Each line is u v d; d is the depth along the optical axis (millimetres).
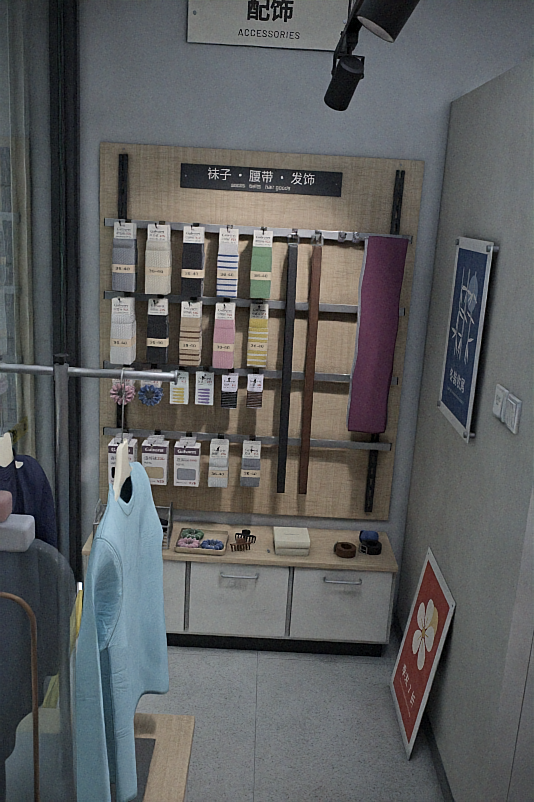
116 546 1451
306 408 3007
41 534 1849
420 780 2504
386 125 2921
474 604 2247
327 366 3137
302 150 2945
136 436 3163
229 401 3027
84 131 2932
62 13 2774
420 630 2744
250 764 2532
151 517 1817
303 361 3133
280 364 3136
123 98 2902
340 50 2275
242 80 2884
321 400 3173
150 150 2933
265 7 2811
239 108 2909
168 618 3085
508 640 1940
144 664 1890
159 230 2833
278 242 3016
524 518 1873
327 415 3189
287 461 3239
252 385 3042
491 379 2203
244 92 2895
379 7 1149
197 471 3115
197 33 2834
